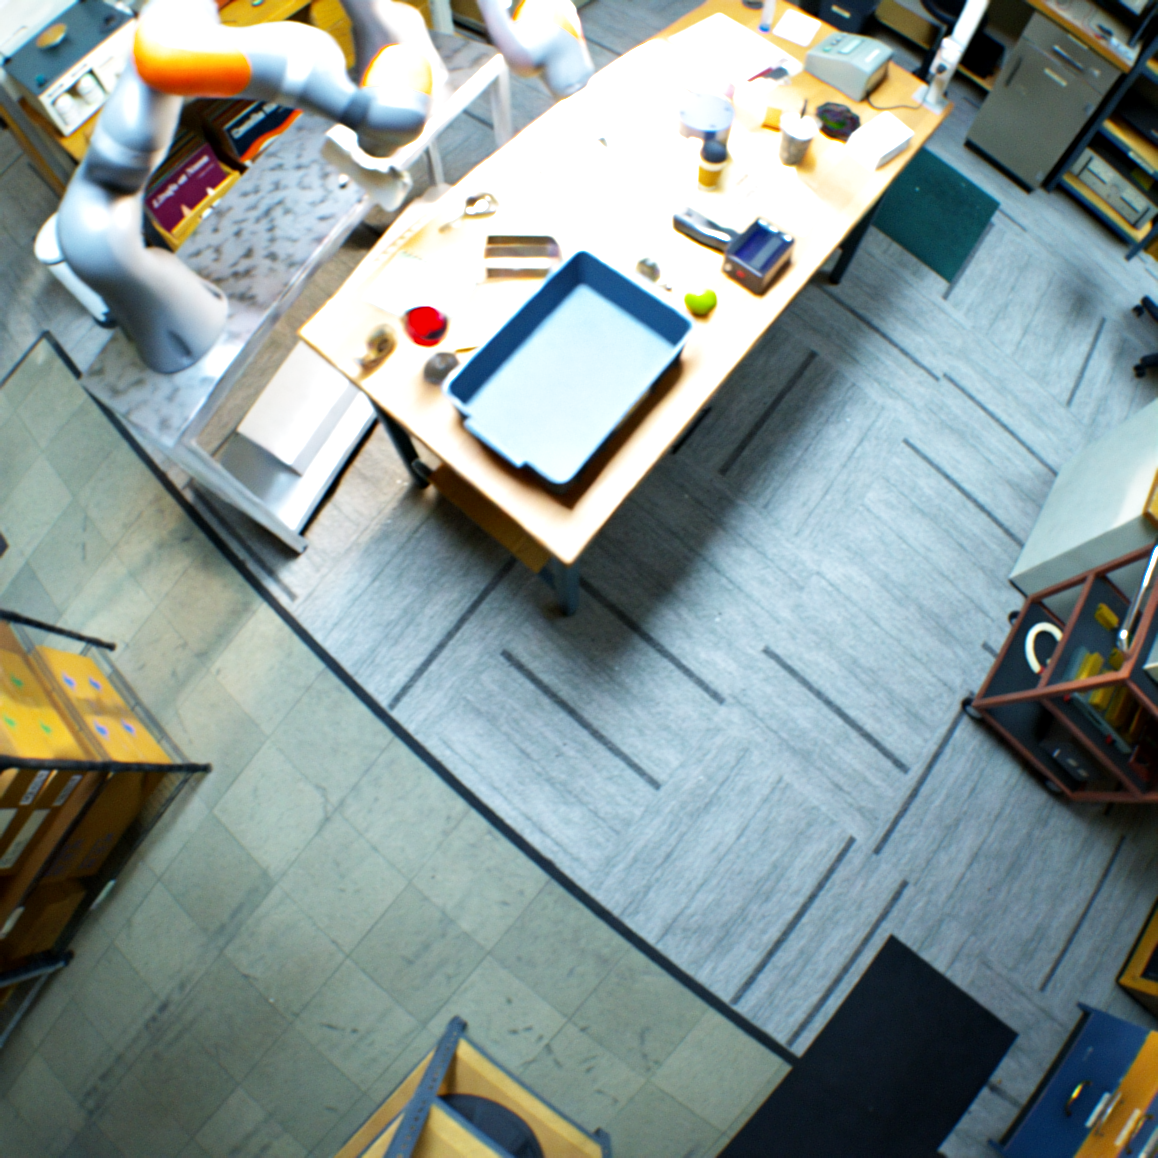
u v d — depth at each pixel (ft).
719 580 6.850
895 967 5.886
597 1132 5.466
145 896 5.910
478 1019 5.756
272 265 4.639
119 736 5.415
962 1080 5.547
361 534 6.908
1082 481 6.321
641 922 6.023
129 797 5.462
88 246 3.162
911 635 6.738
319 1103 5.461
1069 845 6.174
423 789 6.297
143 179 3.128
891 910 6.043
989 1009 5.749
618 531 6.958
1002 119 7.623
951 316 7.755
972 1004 5.766
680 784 6.353
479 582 6.805
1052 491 7.017
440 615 6.716
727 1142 5.448
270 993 5.734
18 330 7.593
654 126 4.835
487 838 6.198
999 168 8.462
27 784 3.975
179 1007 5.633
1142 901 5.982
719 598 6.805
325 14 5.839
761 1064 5.662
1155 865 6.083
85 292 6.924
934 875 6.126
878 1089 5.560
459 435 4.131
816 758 6.423
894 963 5.900
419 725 6.447
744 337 4.342
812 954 5.943
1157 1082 4.028
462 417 4.058
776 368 7.471
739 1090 5.594
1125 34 5.833
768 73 5.029
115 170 2.910
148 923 5.840
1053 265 8.089
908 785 6.356
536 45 3.510
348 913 5.976
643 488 7.077
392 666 6.582
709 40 5.145
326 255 4.807
